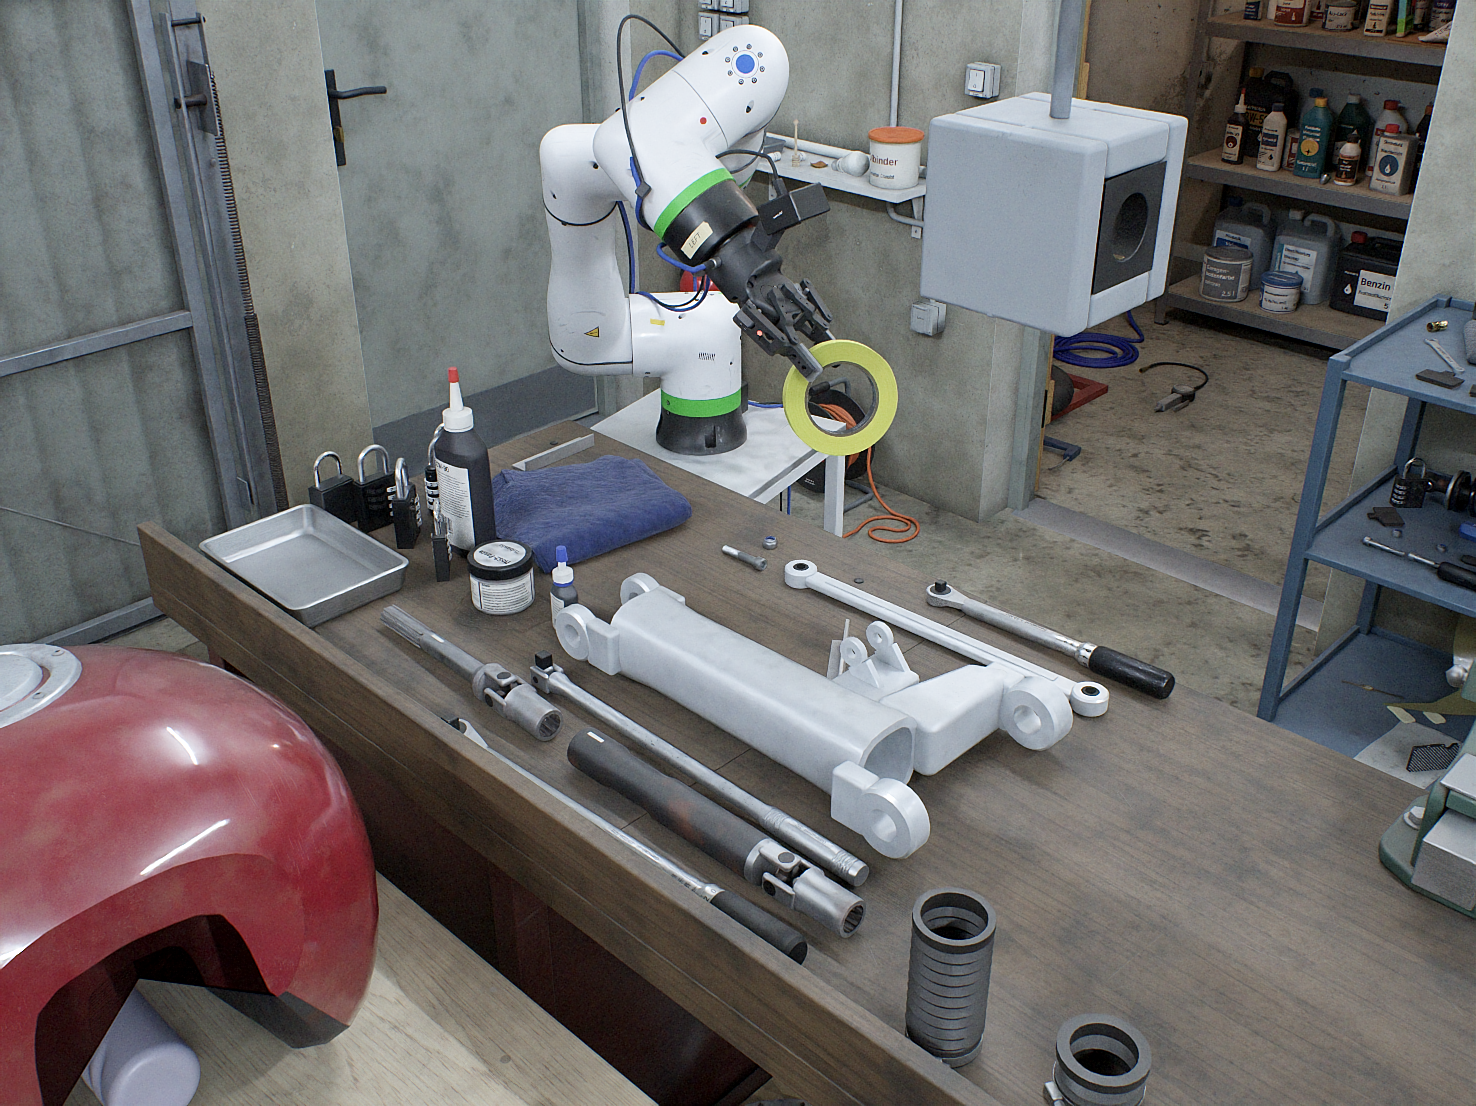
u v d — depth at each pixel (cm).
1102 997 114.0
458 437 169.5
